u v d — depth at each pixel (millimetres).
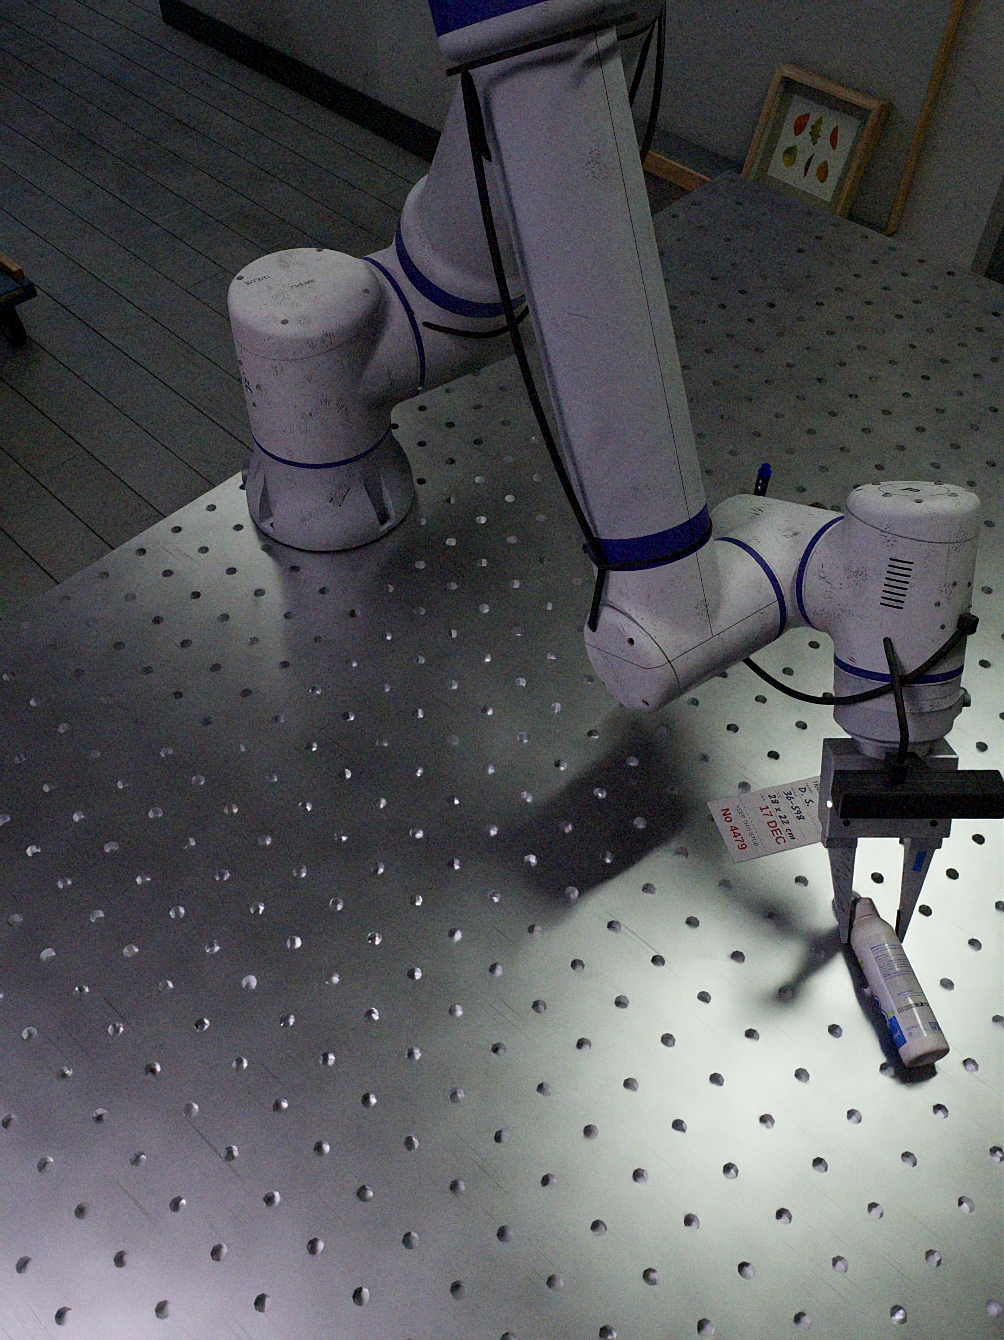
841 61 2442
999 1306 853
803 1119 933
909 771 879
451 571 1318
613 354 799
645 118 2887
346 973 1007
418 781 1136
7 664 1222
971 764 1158
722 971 1013
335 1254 865
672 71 2755
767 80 2589
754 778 1144
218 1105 934
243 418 2795
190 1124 924
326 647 1243
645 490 846
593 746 1165
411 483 1375
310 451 1246
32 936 1025
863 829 962
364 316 1158
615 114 743
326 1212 884
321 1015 983
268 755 1153
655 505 852
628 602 896
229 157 3604
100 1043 965
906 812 868
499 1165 907
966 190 2433
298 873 1082
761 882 1070
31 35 4145
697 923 1049
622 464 837
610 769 1148
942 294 1691
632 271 781
